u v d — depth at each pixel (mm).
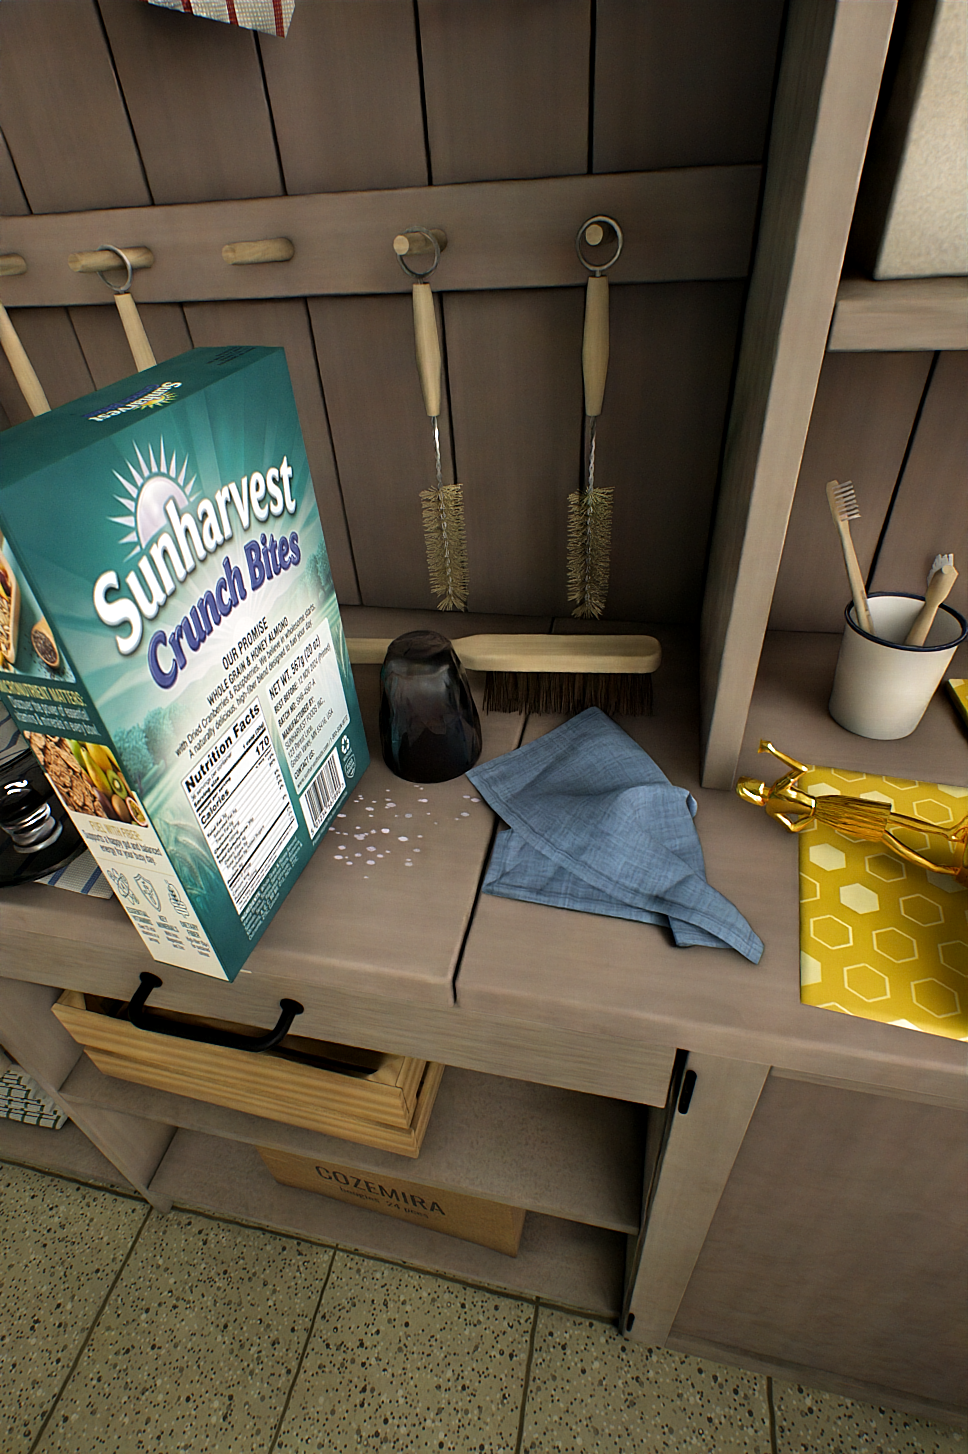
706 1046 409
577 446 621
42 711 321
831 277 330
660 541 656
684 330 549
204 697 373
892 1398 825
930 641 555
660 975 423
